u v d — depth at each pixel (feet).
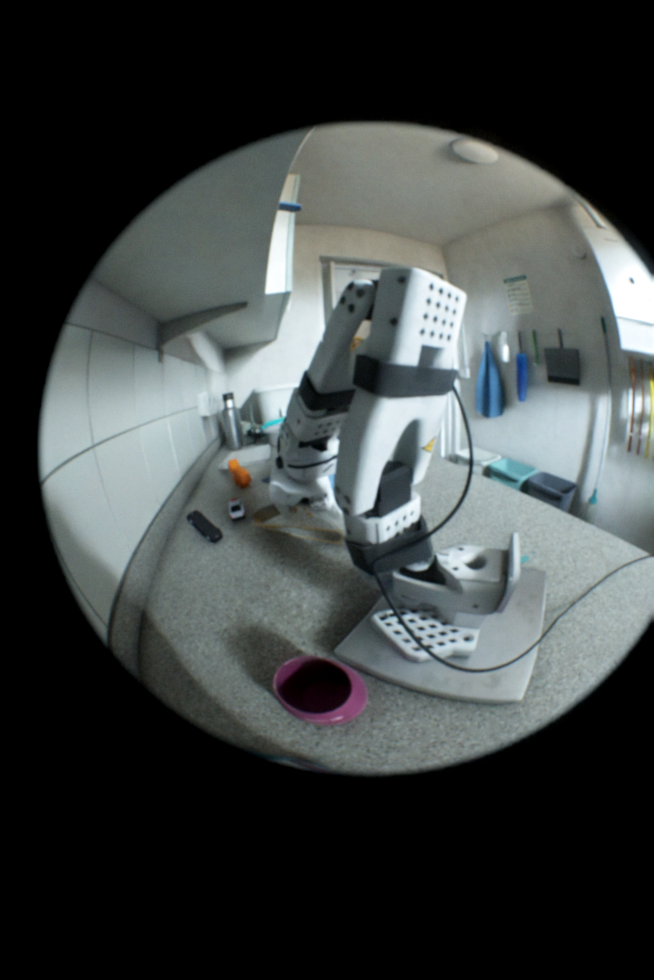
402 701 0.312
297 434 0.618
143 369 0.885
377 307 0.327
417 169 1.713
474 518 1.096
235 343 3.820
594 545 0.645
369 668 0.395
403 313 0.300
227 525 1.150
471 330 5.559
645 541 1.665
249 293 1.166
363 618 0.620
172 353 1.394
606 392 2.640
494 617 0.485
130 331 0.660
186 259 0.510
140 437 0.876
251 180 0.222
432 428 0.497
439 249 5.261
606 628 0.242
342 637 0.546
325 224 3.878
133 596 0.402
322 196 2.639
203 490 1.607
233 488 1.641
